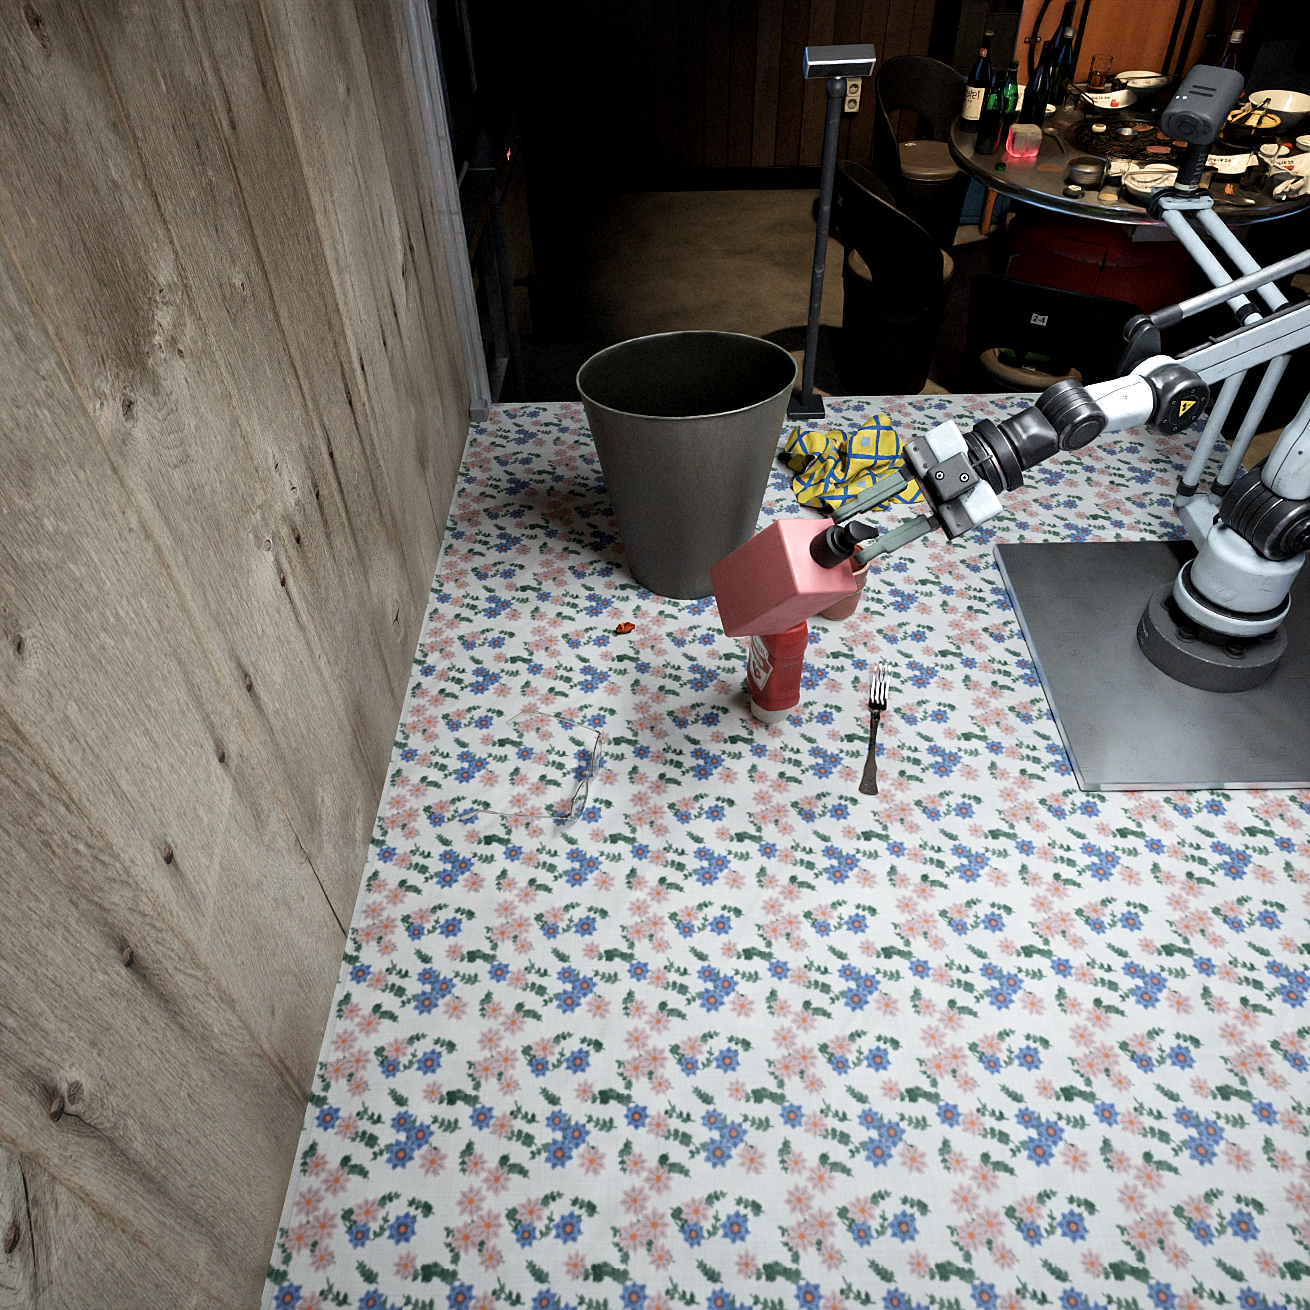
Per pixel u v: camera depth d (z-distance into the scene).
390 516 1.190
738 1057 0.918
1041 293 2.366
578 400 3.371
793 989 0.963
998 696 1.221
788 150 4.493
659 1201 0.835
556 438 1.641
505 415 1.694
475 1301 0.787
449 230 1.486
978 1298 0.781
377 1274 0.802
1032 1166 0.847
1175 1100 0.882
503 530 1.473
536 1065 0.917
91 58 0.582
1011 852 1.065
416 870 1.067
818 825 1.095
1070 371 2.607
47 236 0.538
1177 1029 0.926
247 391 0.791
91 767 0.572
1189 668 1.189
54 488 0.541
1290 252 3.262
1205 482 1.515
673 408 1.341
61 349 0.549
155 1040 0.637
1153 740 1.146
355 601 1.054
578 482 1.553
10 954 0.500
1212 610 1.150
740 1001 0.956
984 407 1.676
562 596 1.368
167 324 0.666
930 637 1.295
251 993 0.782
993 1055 0.914
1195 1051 0.912
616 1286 0.792
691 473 1.193
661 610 1.344
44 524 0.532
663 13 4.120
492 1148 0.867
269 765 0.823
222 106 0.754
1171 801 1.106
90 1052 0.567
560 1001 0.960
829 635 1.302
